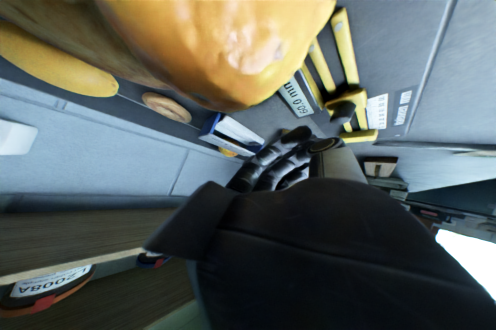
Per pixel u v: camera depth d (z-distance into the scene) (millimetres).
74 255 167
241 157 516
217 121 224
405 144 170
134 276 344
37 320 227
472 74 78
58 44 99
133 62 100
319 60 79
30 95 200
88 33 89
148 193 345
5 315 162
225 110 58
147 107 284
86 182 264
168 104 207
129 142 292
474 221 1015
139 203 337
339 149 77
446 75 81
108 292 294
